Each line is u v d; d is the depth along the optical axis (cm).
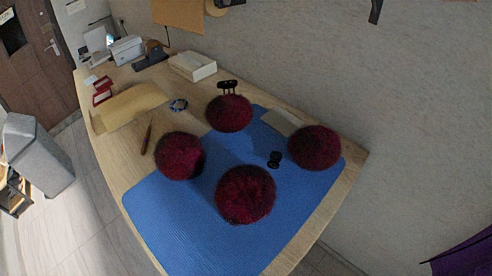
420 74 29.4
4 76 92.2
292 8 42.5
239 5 53.1
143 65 82.2
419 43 26.1
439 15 19.6
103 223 117.4
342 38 38.6
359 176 58.8
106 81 76.6
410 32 26.3
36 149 97.1
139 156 50.0
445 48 22.2
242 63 69.5
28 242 90.9
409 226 50.6
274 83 64.2
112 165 47.8
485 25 12.6
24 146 87.0
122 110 58.0
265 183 34.7
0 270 43.2
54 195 123.8
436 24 21.1
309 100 57.6
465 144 26.6
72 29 135.9
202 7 45.1
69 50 145.4
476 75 19.0
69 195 129.4
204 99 65.8
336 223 84.7
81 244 103.4
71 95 174.3
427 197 40.8
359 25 33.8
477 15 13.0
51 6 101.4
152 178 45.2
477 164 24.9
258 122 57.7
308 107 59.5
